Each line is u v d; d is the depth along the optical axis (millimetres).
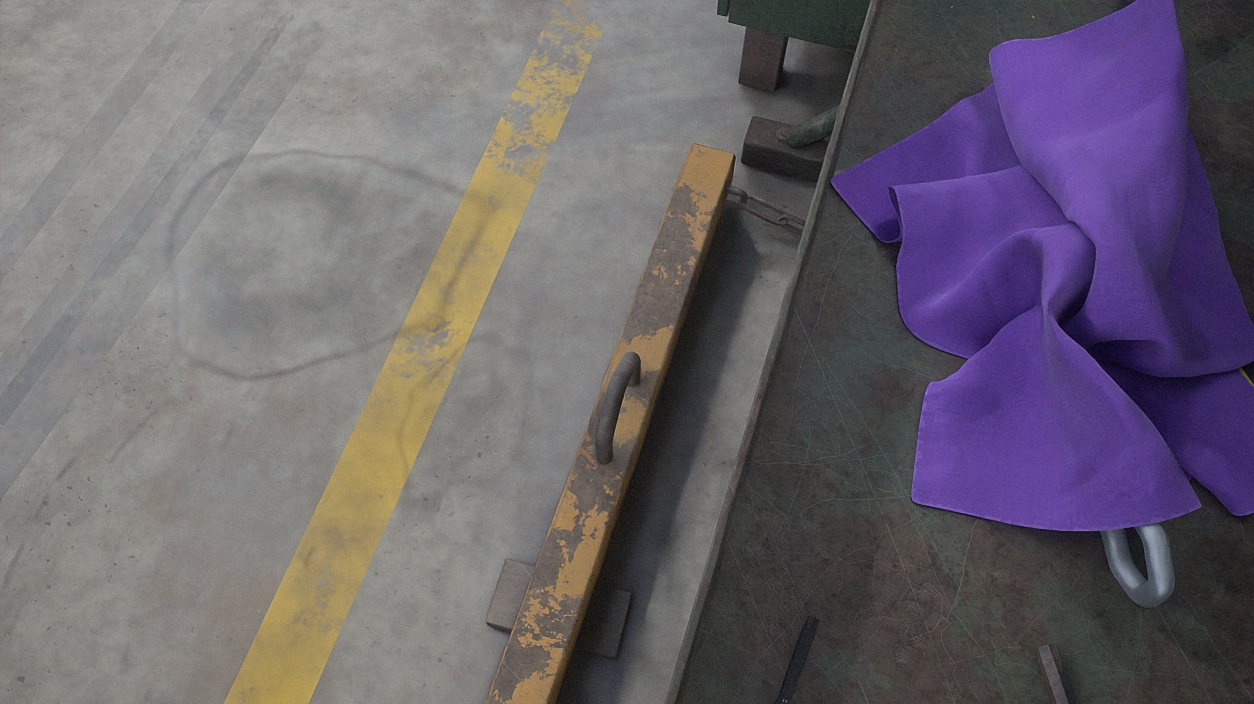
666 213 1016
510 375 1004
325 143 1130
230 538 934
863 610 443
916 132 555
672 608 903
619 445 906
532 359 1011
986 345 497
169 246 1073
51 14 1218
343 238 1076
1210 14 591
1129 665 432
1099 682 429
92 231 1082
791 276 453
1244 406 464
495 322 1030
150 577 919
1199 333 472
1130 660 433
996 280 479
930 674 431
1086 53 502
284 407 991
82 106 1156
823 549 455
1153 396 465
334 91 1163
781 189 1098
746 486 469
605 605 893
